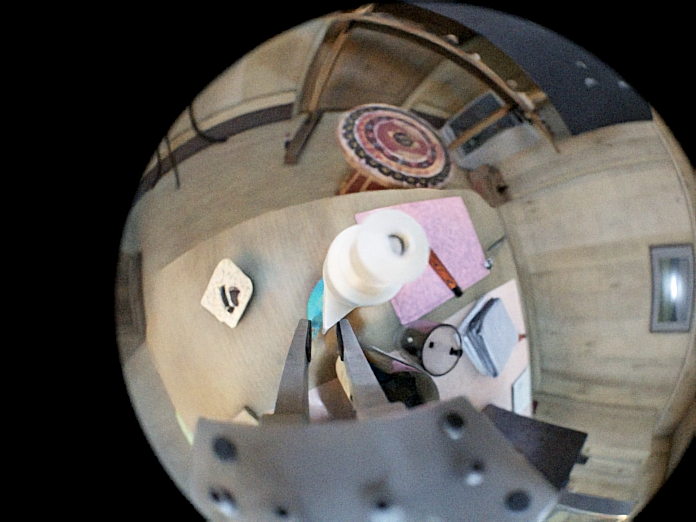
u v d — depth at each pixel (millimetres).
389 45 309
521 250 1883
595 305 1358
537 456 264
